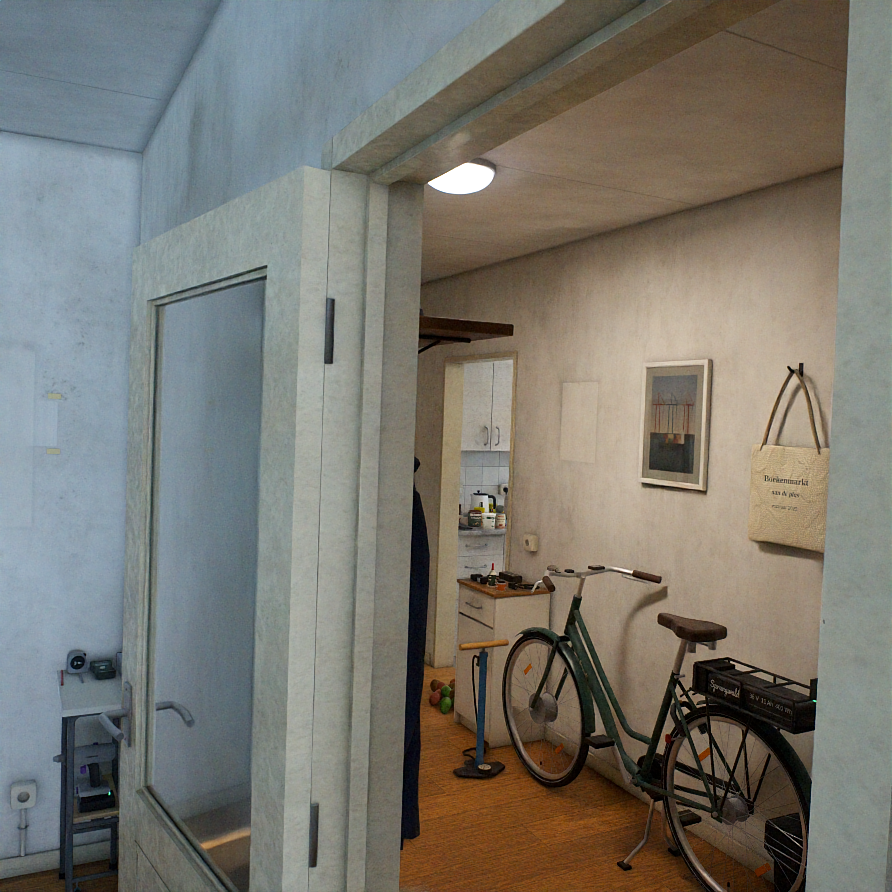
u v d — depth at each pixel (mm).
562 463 4349
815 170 2945
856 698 419
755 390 3222
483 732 3976
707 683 2895
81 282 2970
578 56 732
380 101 995
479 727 3971
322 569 1166
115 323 3028
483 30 775
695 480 3472
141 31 2039
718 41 1981
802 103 2339
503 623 4269
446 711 4727
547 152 2868
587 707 3573
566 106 884
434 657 5585
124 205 3024
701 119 2497
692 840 3386
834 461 434
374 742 1214
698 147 2753
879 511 410
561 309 4383
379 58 1031
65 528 2980
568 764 4101
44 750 2978
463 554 5823
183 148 2266
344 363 1168
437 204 3639
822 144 2671
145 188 2939
